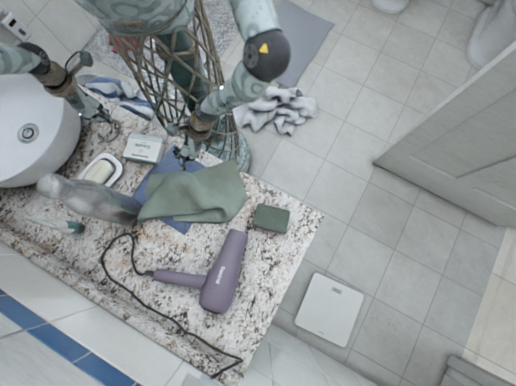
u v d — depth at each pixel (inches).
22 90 31.03
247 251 28.25
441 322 55.32
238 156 55.03
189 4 21.88
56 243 28.44
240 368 25.79
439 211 60.47
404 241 59.02
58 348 17.12
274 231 28.10
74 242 28.46
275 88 61.11
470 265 57.84
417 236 59.25
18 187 29.81
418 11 72.63
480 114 36.74
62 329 19.09
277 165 62.94
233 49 69.97
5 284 20.32
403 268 57.75
